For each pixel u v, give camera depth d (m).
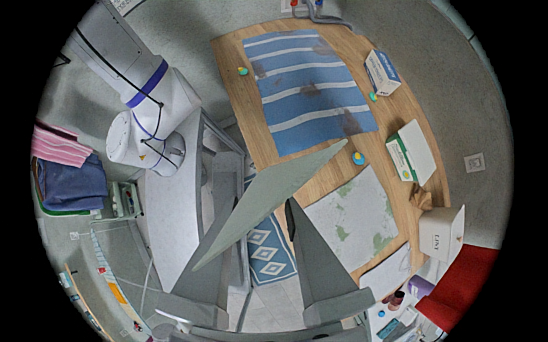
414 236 0.386
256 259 1.352
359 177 0.429
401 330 0.385
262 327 1.196
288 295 1.274
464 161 0.270
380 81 0.414
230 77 0.504
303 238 0.078
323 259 0.065
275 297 1.276
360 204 0.419
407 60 0.392
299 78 0.485
